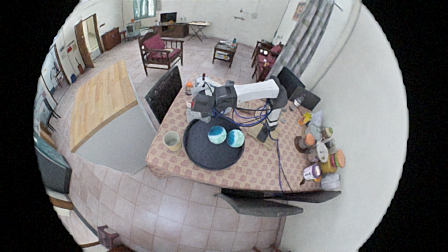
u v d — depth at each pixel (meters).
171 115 0.749
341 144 0.671
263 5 2.129
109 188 0.855
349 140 0.582
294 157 0.746
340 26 0.431
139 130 0.739
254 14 2.483
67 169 0.512
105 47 2.407
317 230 0.474
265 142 0.758
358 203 0.241
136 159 0.947
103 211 0.630
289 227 0.840
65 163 0.522
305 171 0.672
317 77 1.084
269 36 3.060
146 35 1.360
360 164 0.391
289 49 1.078
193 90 0.498
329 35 0.680
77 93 0.459
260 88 0.401
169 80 0.747
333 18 0.474
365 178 0.287
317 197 0.477
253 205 0.463
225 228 0.956
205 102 0.419
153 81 1.907
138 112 0.625
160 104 0.722
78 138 0.325
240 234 0.925
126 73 0.657
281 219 1.042
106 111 0.469
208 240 0.840
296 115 0.995
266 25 2.740
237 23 2.921
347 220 0.245
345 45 0.532
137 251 0.486
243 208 0.389
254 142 0.756
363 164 0.358
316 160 0.658
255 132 0.785
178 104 0.806
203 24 2.757
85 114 0.412
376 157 0.235
